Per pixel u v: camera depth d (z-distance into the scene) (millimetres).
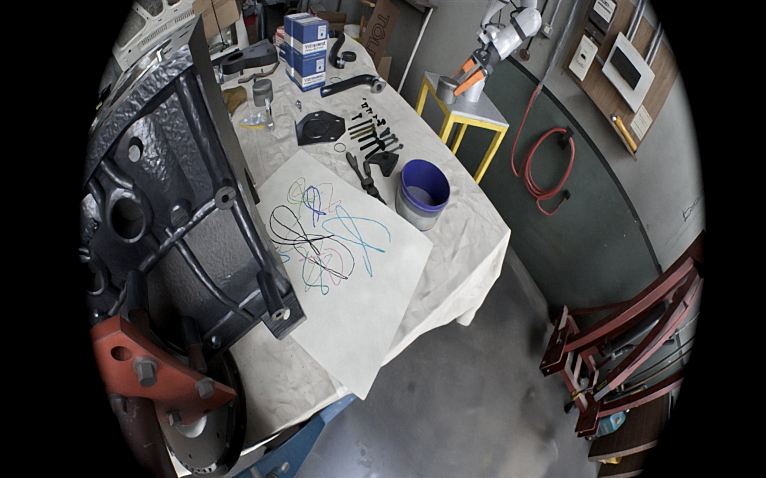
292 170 520
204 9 854
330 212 489
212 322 186
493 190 1684
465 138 1736
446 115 857
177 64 64
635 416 569
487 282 688
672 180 402
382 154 610
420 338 1174
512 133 1366
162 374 82
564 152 1076
